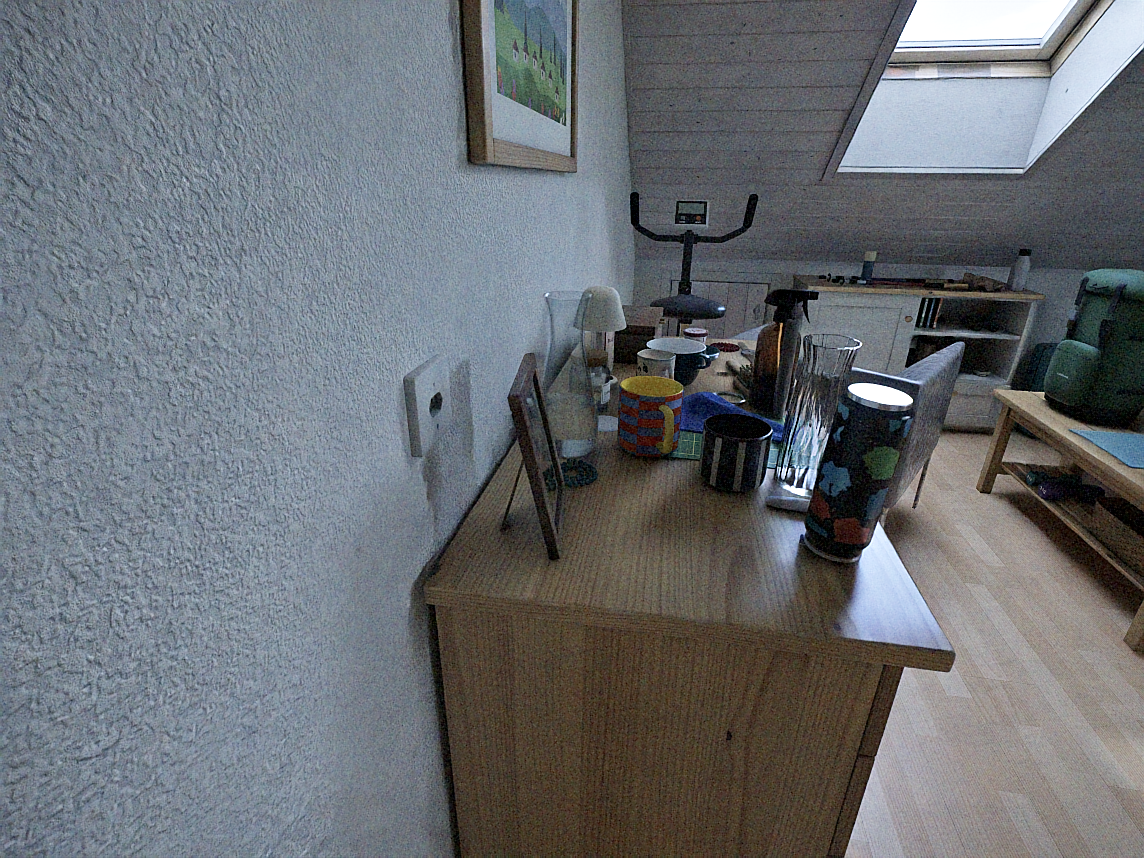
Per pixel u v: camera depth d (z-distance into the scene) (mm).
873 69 2030
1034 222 2760
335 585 447
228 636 336
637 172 2726
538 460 590
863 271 2988
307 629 414
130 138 253
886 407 546
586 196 1502
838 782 624
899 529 2284
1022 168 2434
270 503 364
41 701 234
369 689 516
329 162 397
